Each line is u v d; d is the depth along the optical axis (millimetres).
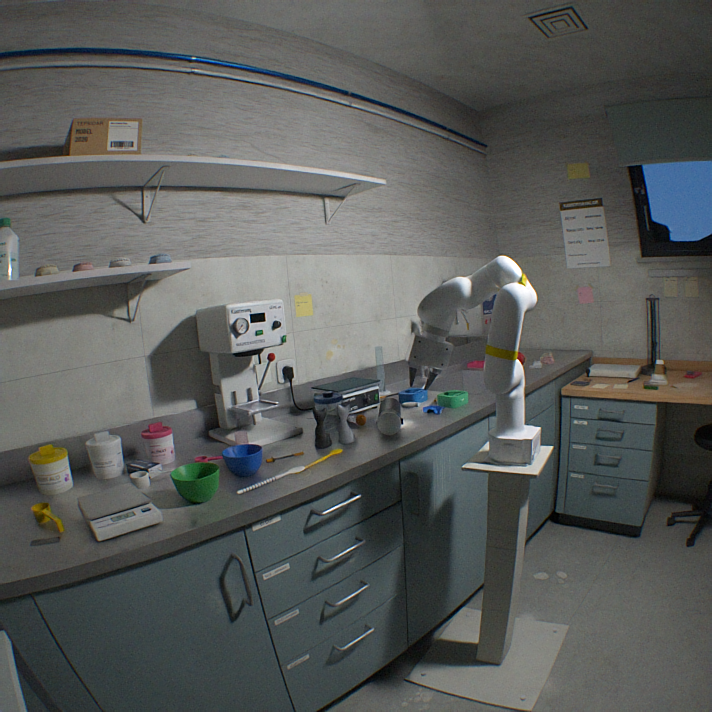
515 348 1014
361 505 1124
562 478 2087
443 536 1399
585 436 1970
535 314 2712
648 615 1225
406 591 1282
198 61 1309
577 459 2014
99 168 1002
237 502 913
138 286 1291
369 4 1419
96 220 1171
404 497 1244
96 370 1204
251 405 1411
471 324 2246
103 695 607
